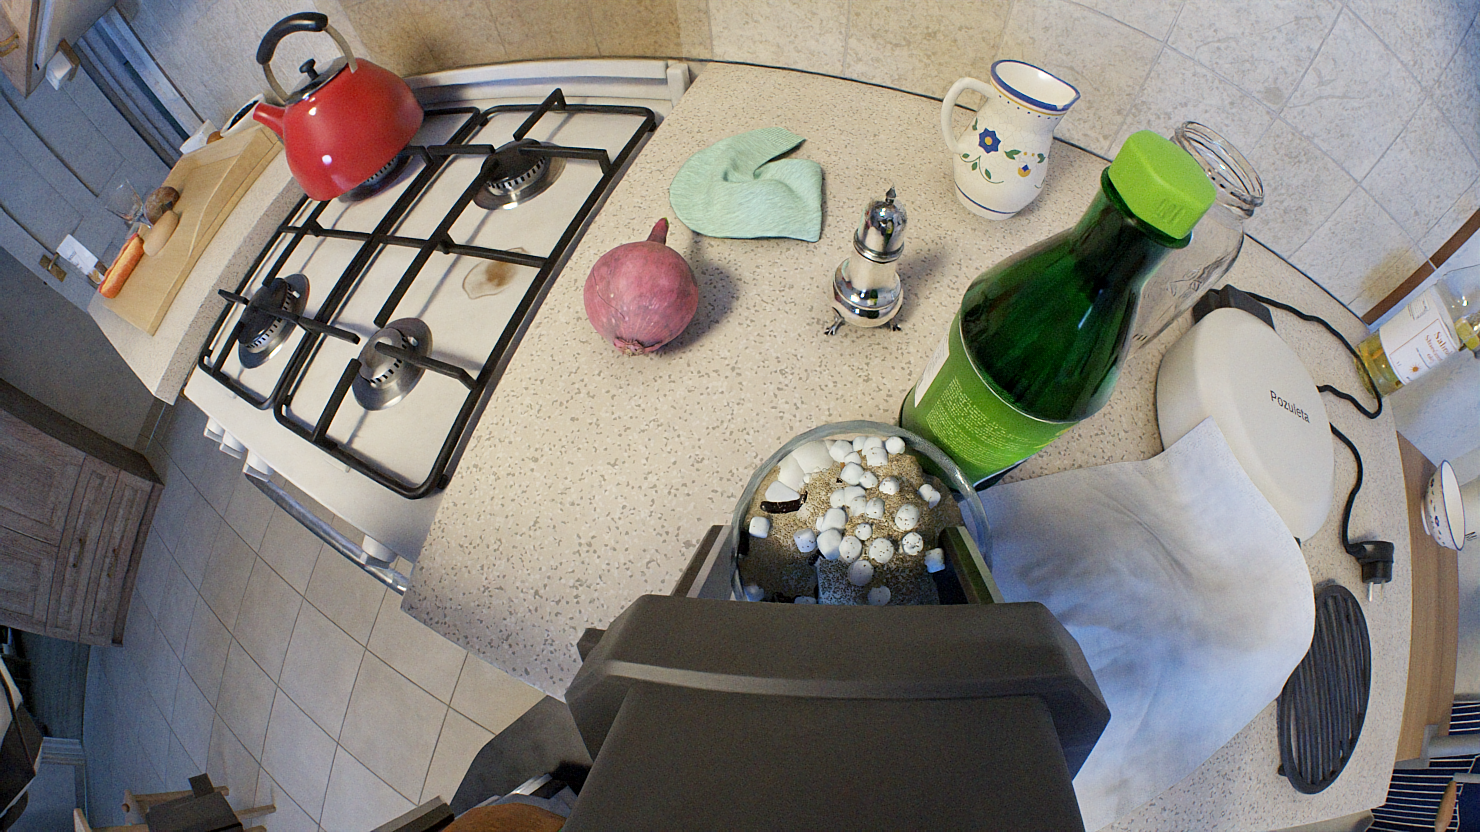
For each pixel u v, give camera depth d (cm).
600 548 28.4
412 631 112.9
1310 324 30.2
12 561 52.9
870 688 7.8
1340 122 16.7
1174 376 25.6
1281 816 14.9
